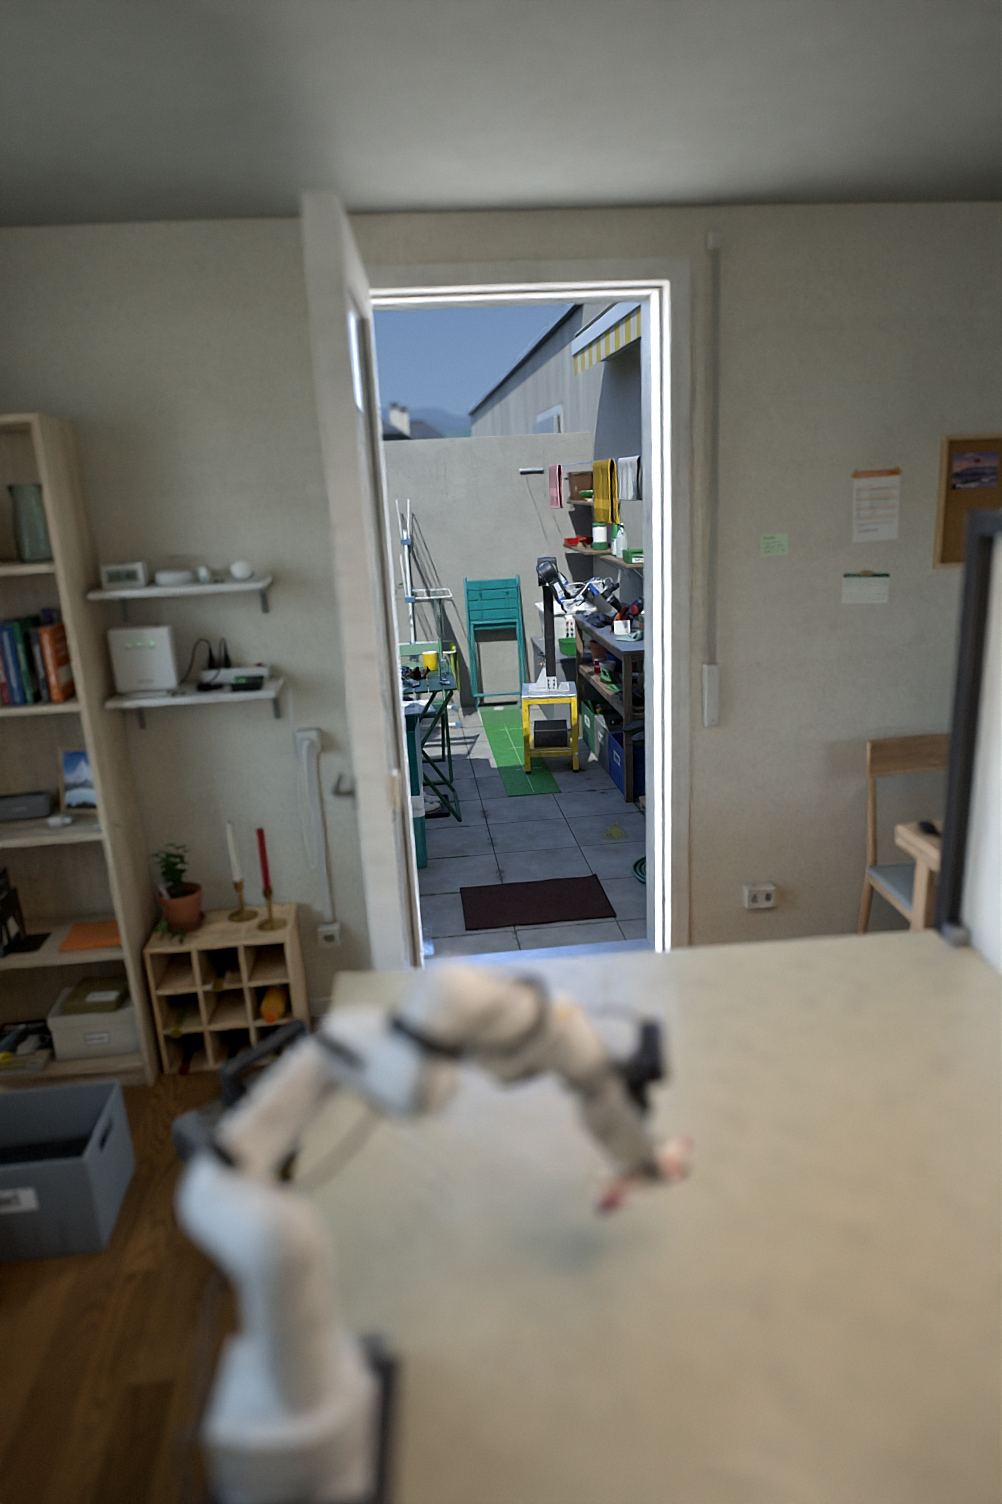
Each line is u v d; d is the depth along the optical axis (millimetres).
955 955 1885
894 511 2880
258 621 2773
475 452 6822
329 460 1796
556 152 2106
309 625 2792
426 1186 1338
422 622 7112
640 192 2439
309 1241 846
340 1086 1007
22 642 2453
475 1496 917
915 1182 1294
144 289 2507
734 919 3203
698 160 2207
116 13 1390
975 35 1604
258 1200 870
